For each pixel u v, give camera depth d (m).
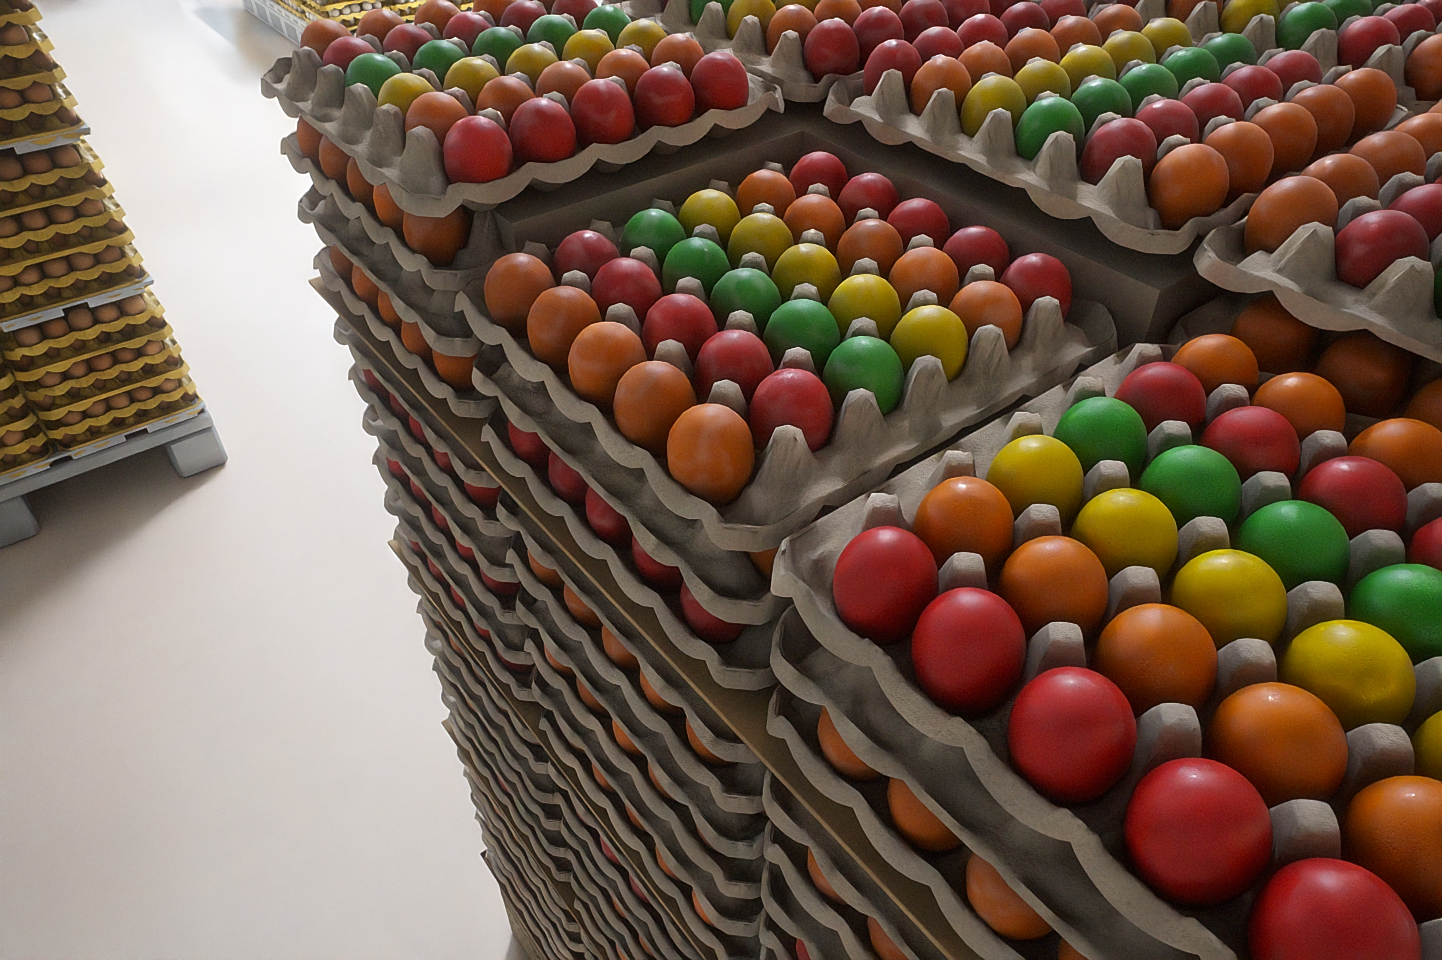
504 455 0.666
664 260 0.633
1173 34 0.749
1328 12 0.775
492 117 0.650
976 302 0.558
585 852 0.966
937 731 0.383
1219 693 0.381
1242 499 0.458
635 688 0.659
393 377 0.852
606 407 0.543
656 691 0.608
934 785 0.417
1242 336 0.557
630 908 0.885
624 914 0.926
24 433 2.148
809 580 0.450
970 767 0.420
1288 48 0.787
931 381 0.521
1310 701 0.348
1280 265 0.532
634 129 0.699
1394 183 0.570
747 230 0.625
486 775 1.209
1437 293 0.499
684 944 0.801
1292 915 0.300
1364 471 0.439
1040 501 0.449
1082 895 0.382
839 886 0.511
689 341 0.549
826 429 0.502
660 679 0.603
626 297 0.580
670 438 0.480
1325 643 0.372
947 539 0.429
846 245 0.623
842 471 0.497
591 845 0.920
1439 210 0.528
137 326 2.164
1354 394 0.521
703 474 0.473
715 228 0.643
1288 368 0.553
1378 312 0.502
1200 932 0.315
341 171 0.743
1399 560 0.417
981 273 0.591
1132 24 0.777
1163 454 0.460
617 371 0.528
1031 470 0.449
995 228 0.648
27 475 2.160
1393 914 0.293
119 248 2.084
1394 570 0.399
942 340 0.536
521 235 0.651
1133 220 0.587
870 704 0.448
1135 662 0.373
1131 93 0.681
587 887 1.001
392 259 0.756
